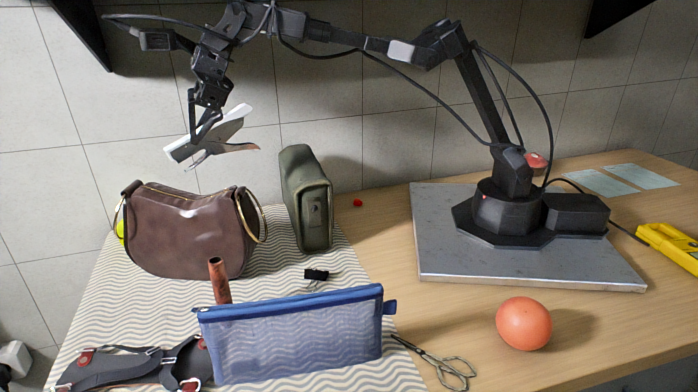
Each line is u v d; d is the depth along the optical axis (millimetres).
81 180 840
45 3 696
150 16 535
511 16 956
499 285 706
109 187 863
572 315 641
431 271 715
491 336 606
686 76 1205
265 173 952
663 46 1129
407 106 982
